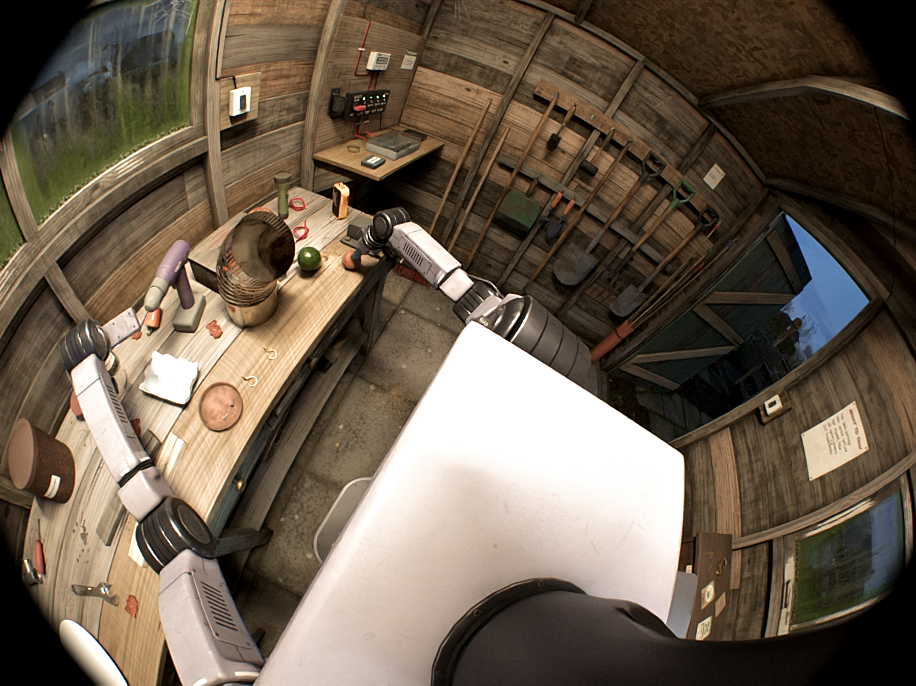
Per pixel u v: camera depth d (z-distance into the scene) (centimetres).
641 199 144.5
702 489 95.3
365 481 103.0
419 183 182.5
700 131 97.0
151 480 18.6
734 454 87.0
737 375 412.3
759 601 32.9
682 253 157.1
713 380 336.2
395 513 8.8
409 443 10.5
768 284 124.7
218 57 29.0
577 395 15.1
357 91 92.3
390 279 204.8
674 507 12.9
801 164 51.2
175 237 55.2
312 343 66.2
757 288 130.7
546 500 11.0
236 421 47.6
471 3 83.2
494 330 24.1
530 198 160.5
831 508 25.4
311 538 99.1
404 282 208.1
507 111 132.2
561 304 224.5
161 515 16.5
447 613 7.1
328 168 103.5
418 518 9.0
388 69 98.5
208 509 35.5
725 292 140.8
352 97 88.5
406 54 100.0
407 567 7.8
